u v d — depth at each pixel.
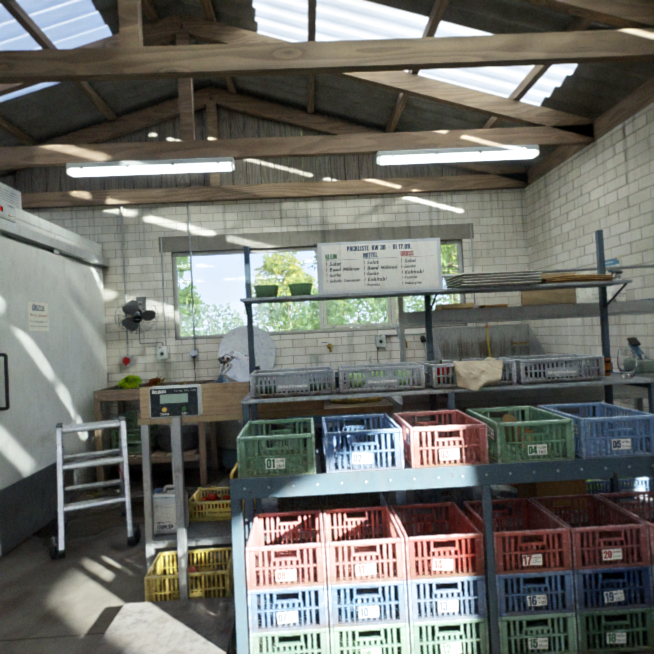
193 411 2.535
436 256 2.883
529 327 5.494
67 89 4.823
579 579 2.085
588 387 3.001
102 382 5.270
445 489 3.219
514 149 4.236
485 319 2.996
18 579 3.035
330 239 5.525
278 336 5.494
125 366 5.443
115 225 5.471
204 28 4.192
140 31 2.859
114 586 2.881
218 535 2.961
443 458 2.079
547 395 2.993
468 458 2.090
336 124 5.479
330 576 2.059
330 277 2.864
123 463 3.570
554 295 3.016
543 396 2.993
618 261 4.000
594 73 3.838
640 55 2.908
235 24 4.323
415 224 5.558
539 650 2.111
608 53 2.896
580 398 2.990
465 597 2.073
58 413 4.182
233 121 5.546
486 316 2.994
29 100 4.803
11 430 3.520
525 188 5.586
